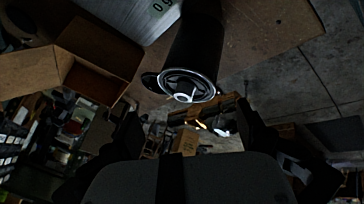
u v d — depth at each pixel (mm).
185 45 218
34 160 857
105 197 72
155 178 78
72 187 97
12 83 328
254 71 1576
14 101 723
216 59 227
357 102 1451
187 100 229
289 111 1999
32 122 1188
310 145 2582
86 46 317
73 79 492
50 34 403
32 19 360
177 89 222
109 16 273
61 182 1301
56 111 989
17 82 335
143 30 285
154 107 662
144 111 734
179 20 282
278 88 1685
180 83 226
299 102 1779
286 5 205
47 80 401
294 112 1985
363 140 2064
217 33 239
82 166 108
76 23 316
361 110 1530
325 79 1359
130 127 135
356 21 834
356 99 1421
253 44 283
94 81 525
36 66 320
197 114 1889
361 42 932
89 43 321
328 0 810
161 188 70
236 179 70
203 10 253
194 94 248
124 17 268
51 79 407
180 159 87
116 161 103
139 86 540
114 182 79
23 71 310
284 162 97
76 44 307
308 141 2628
